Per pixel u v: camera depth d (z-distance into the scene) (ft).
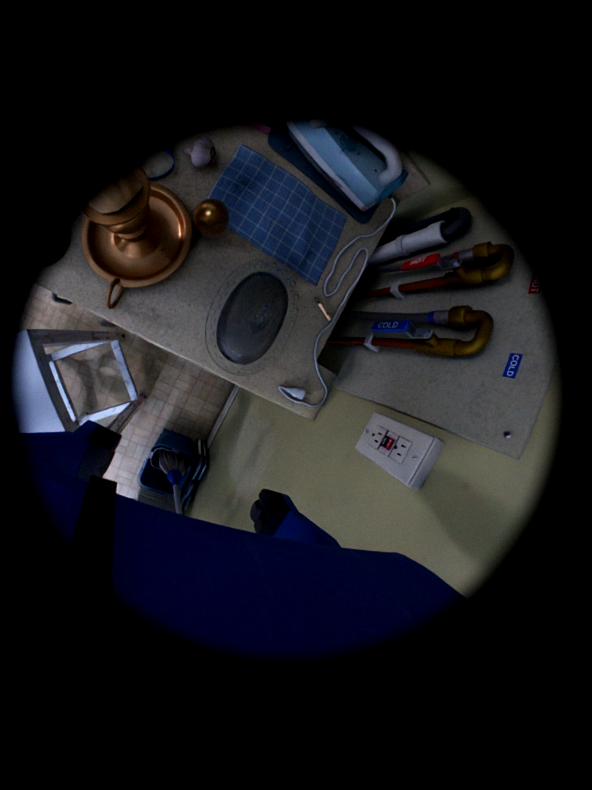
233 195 1.274
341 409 1.651
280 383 1.685
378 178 1.319
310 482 1.581
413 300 1.413
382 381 1.365
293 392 1.689
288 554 0.193
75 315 3.285
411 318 1.238
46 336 1.527
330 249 1.584
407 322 1.037
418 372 1.170
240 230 1.345
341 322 2.192
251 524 1.957
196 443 4.557
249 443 2.785
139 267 1.154
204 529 0.170
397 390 1.241
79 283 1.088
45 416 1.423
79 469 0.224
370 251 1.707
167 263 1.198
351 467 1.342
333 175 1.364
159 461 3.440
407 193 1.577
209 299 1.386
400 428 1.045
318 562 0.202
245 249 1.390
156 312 1.292
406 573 0.253
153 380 4.024
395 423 1.081
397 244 1.562
